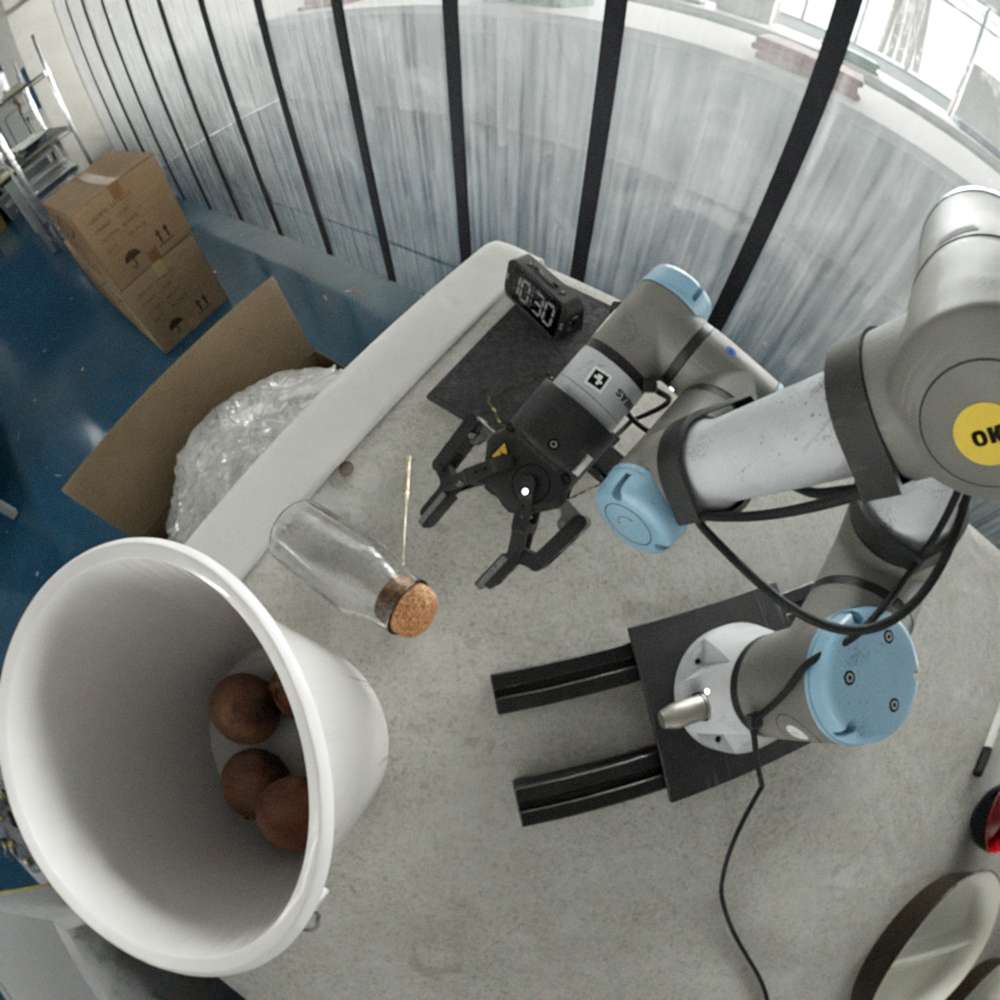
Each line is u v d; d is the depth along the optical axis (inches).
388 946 11.83
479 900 13.02
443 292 26.67
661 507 10.21
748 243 31.04
